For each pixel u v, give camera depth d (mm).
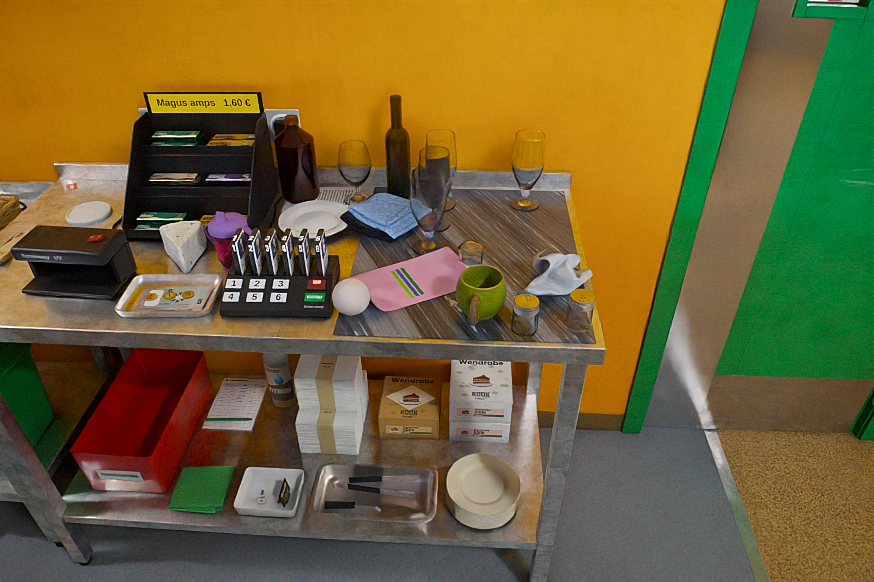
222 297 1223
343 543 1842
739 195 1638
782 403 2070
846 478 2002
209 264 1363
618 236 1721
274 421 1910
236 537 1857
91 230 1282
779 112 1503
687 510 1919
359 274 1324
